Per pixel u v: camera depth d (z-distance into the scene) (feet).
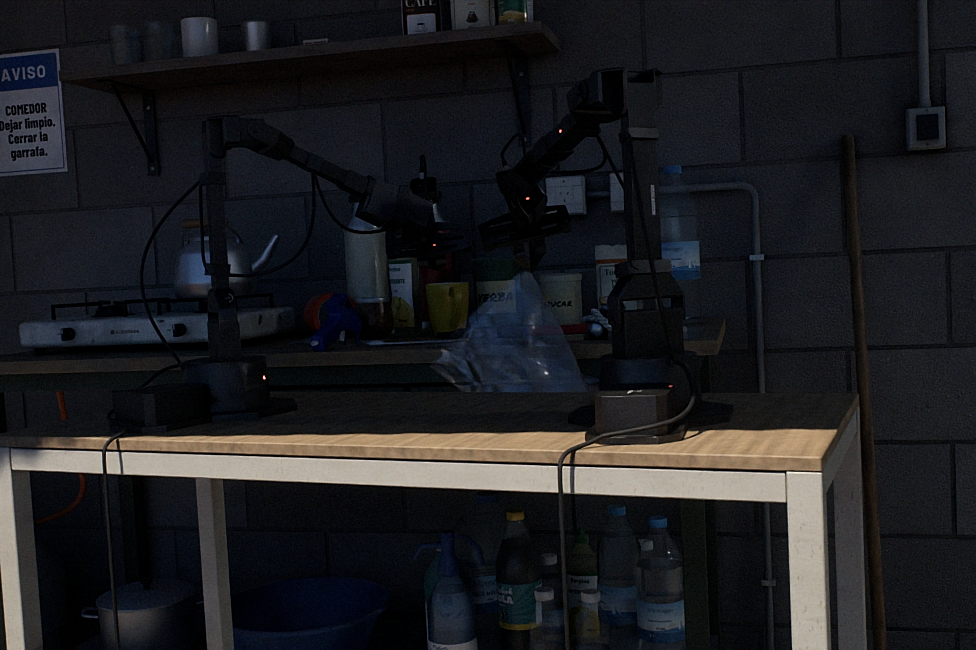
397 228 5.789
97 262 8.773
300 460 4.392
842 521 4.963
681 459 3.760
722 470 3.718
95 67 7.840
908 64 7.233
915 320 7.340
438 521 8.248
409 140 8.083
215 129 5.313
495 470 4.051
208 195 5.382
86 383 6.912
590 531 7.988
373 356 6.314
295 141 8.301
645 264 4.494
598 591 6.487
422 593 8.317
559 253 7.879
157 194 8.608
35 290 8.942
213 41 7.868
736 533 7.739
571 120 4.901
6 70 8.828
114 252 8.730
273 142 5.345
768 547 7.610
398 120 8.092
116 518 8.905
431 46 7.332
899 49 7.241
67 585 9.059
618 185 7.589
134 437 4.770
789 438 3.938
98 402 8.864
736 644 7.783
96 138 8.699
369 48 7.346
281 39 8.267
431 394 5.761
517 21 7.183
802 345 7.525
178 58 7.683
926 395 7.357
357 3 8.104
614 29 7.675
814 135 7.405
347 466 4.306
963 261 7.245
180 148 8.532
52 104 8.752
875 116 7.305
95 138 8.701
